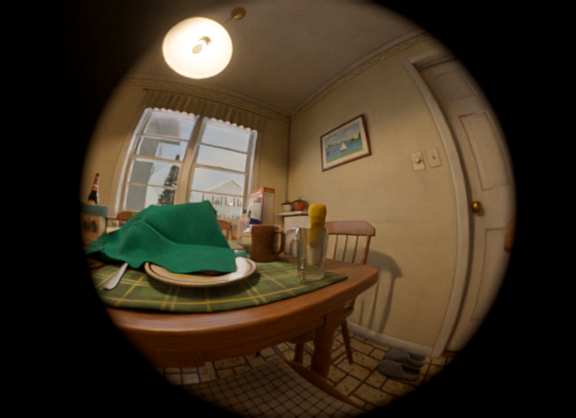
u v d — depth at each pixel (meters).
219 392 0.118
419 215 0.677
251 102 1.611
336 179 1.216
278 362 0.251
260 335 0.115
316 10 0.505
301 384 0.177
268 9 0.487
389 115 0.834
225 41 0.393
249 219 0.598
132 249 0.192
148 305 0.080
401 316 0.633
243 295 0.166
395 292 0.711
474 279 0.383
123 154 0.723
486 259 0.352
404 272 0.697
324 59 1.034
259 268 0.304
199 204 0.390
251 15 0.523
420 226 0.666
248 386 0.155
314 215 0.329
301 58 1.039
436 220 0.593
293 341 0.383
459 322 0.364
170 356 0.084
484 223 0.393
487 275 0.320
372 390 0.305
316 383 0.197
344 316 0.524
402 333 0.585
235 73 1.161
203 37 0.362
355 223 0.743
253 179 1.553
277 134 1.813
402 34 0.530
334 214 1.199
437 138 0.581
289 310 0.145
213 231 0.369
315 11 0.516
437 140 0.582
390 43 0.672
